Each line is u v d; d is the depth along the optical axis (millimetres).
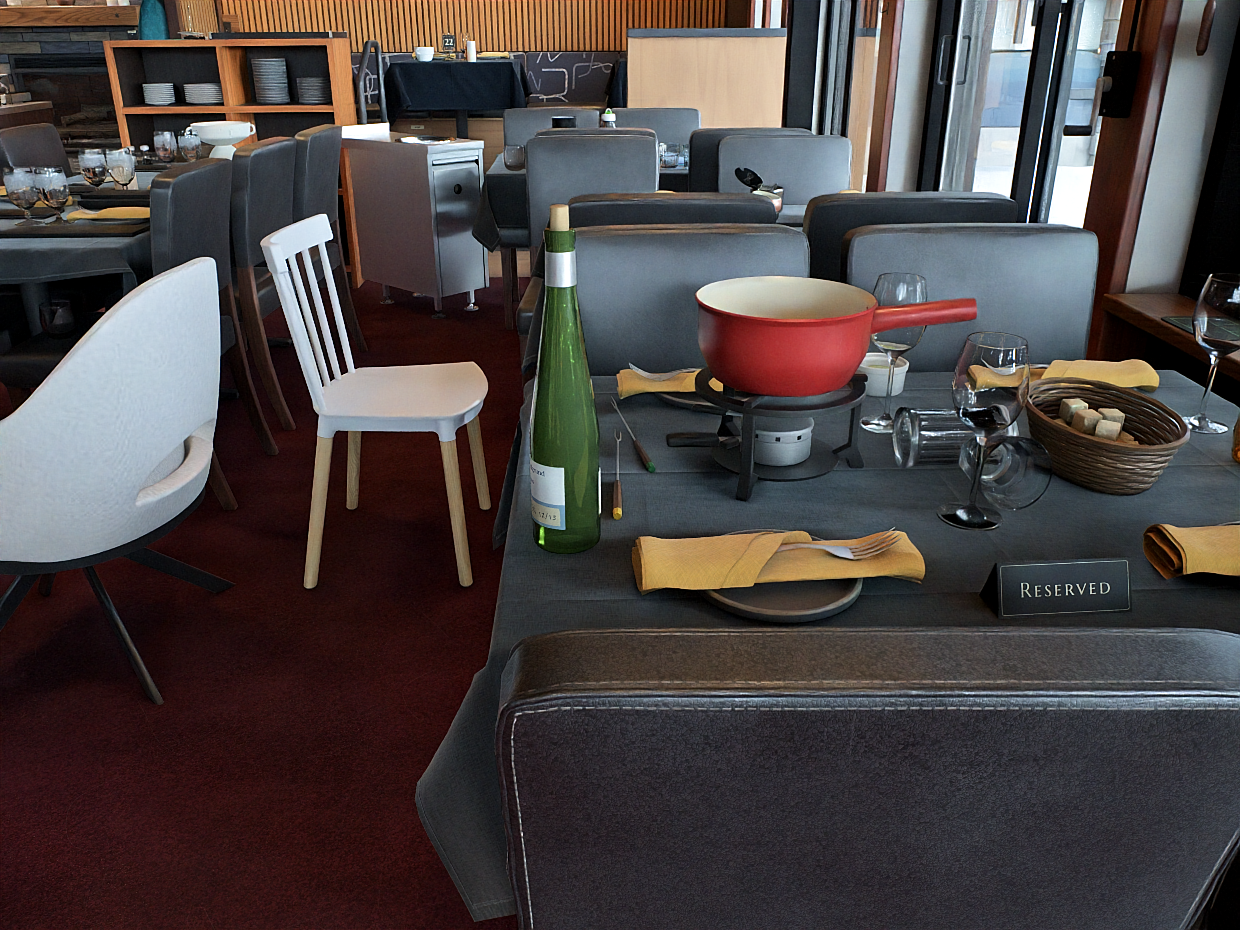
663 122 4610
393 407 2363
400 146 4490
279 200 3358
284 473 3076
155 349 1787
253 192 3112
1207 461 1247
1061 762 545
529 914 646
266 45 4831
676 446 1209
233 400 3694
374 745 1895
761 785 558
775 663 539
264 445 3191
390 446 3274
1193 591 956
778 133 3568
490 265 5525
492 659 870
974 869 603
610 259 1740
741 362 1095
